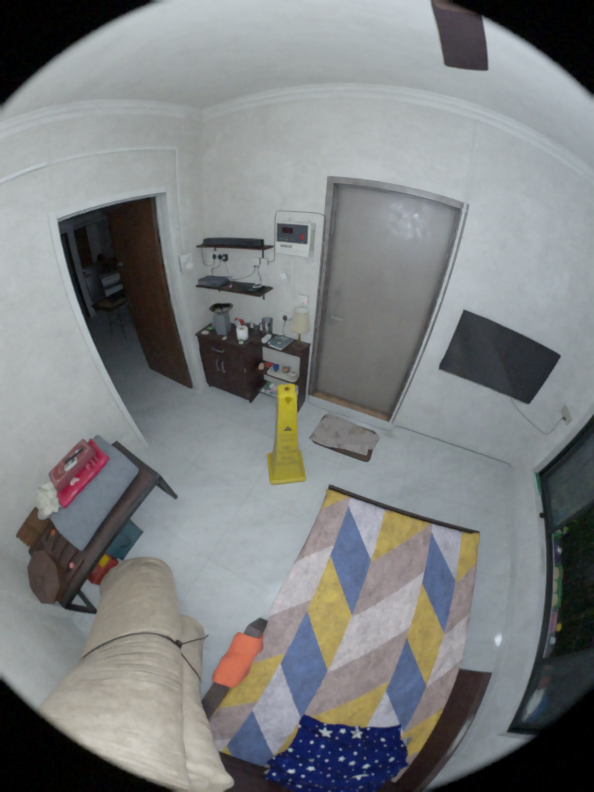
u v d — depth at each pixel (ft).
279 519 5.640
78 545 3.026
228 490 6.104
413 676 2.182
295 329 6.347
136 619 2.272
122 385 8.752
